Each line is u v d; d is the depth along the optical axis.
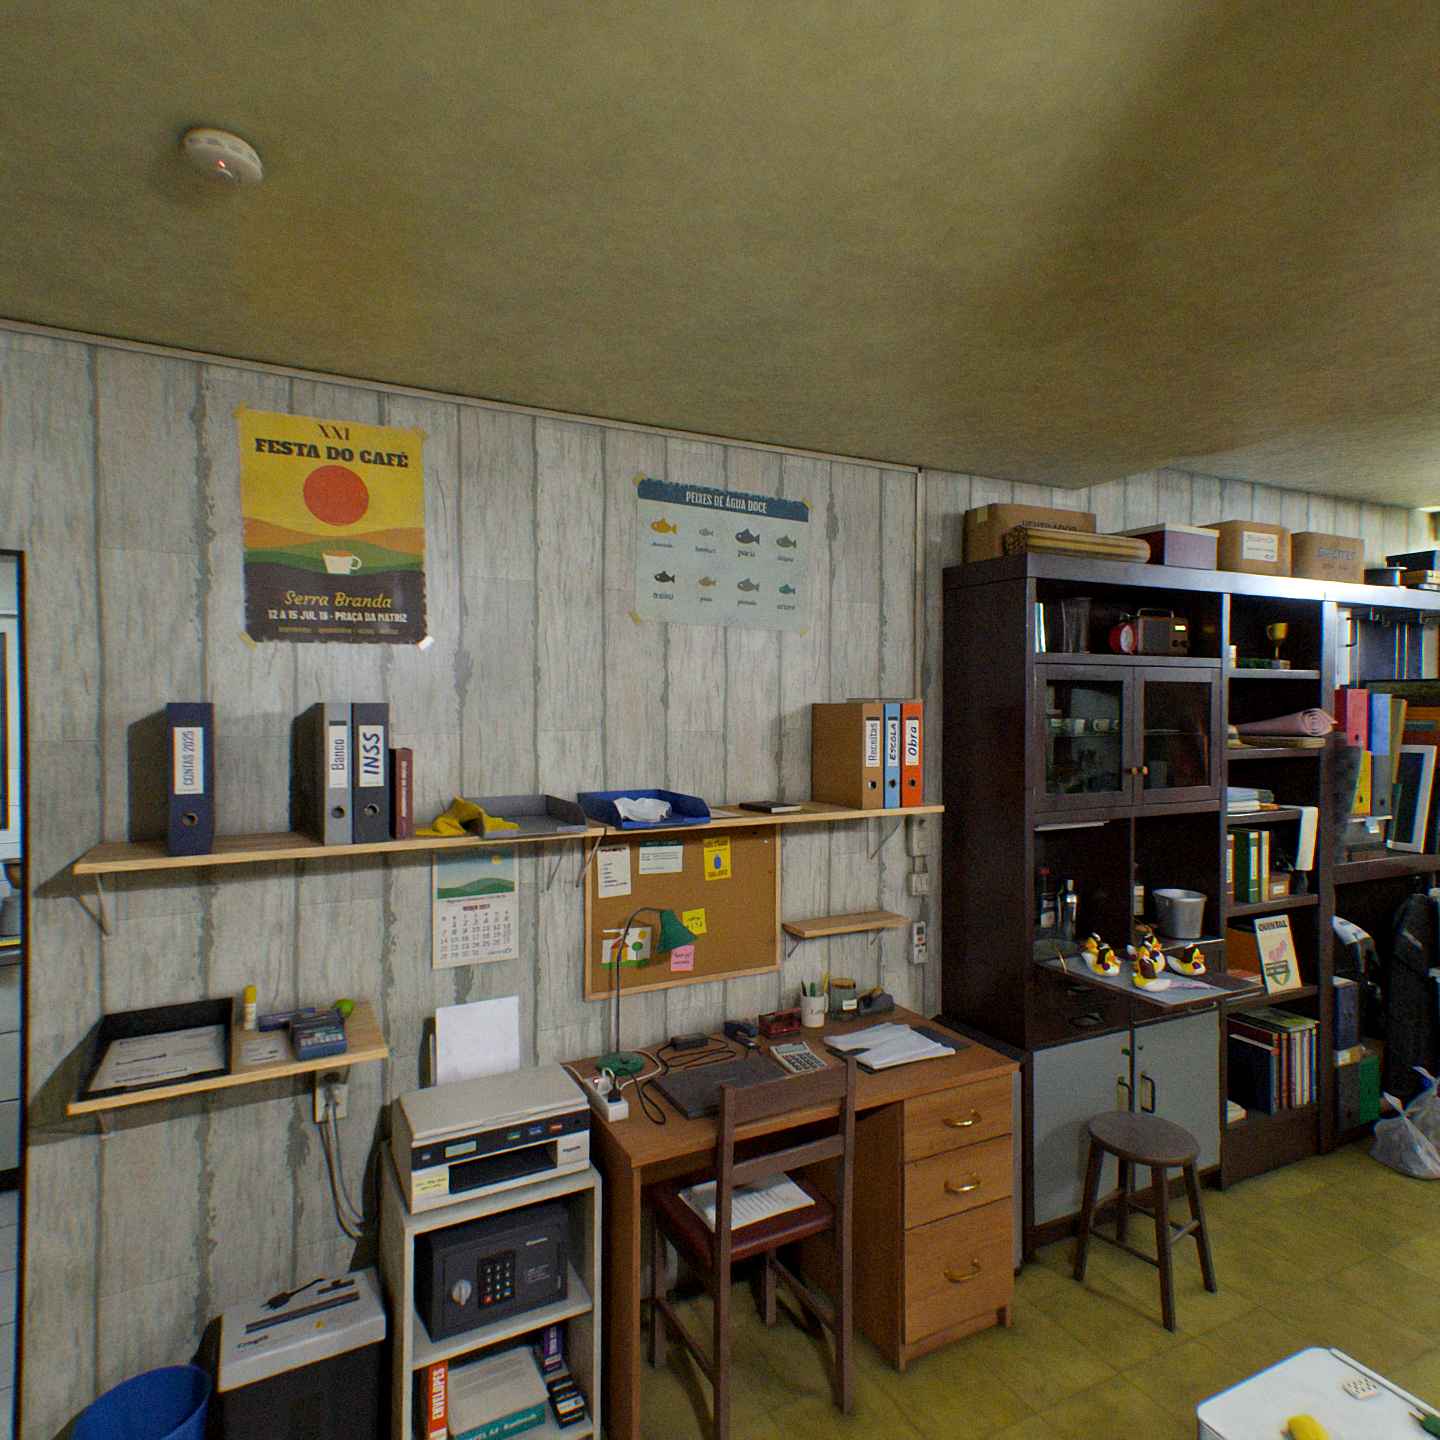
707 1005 2.796
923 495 3.152
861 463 3.016
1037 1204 2.917
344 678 2.302
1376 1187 3.388
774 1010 2.908
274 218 1.555
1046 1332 2.586
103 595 2.071
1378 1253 2.991
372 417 2.324
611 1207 2.194
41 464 2.018
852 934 3.044
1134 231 1.591
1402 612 3.989
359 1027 2.152
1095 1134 2.784
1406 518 4.528
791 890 2.930
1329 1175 3.463
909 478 3.123
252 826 2.214
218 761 2.179
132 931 2.108
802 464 2.922
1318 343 2.094
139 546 2.101
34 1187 2.039
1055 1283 2.798
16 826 3.724
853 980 2.934
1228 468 3.725
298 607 2.250
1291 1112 3.531
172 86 1.236
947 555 3.207
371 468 2.323
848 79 1.205
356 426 2.305
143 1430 2.072
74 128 1.331
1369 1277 2.867
